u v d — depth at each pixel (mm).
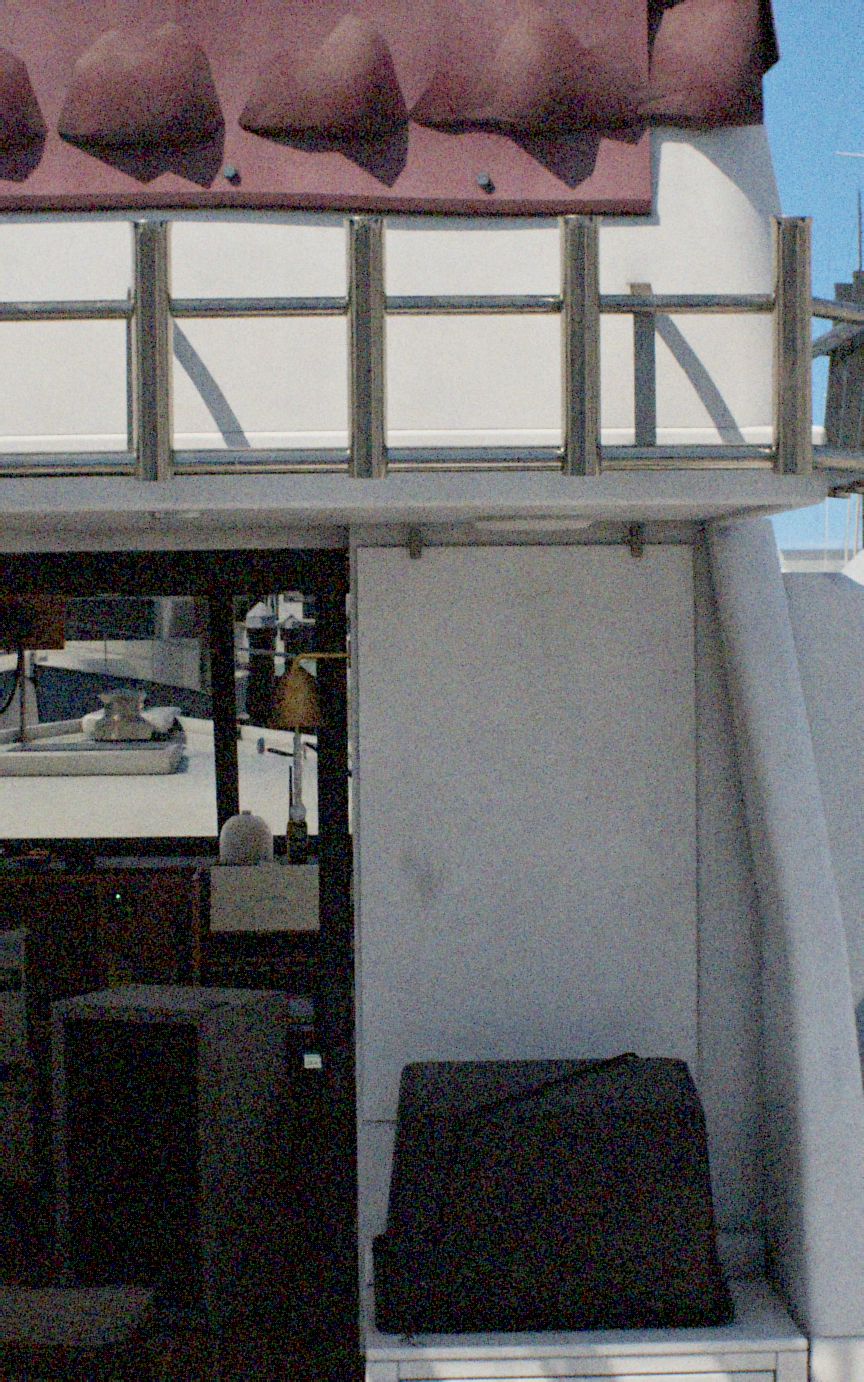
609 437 3777
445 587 4801
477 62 3764
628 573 4806
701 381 3781
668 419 3781
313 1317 8304
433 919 4814
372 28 3760
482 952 4816
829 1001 4502
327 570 4927
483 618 4804
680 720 4814
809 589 4863
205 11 3758
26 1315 6149
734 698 4754
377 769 4806
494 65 3764
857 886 4876
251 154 3763
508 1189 4417
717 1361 4347
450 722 4807
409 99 3763
